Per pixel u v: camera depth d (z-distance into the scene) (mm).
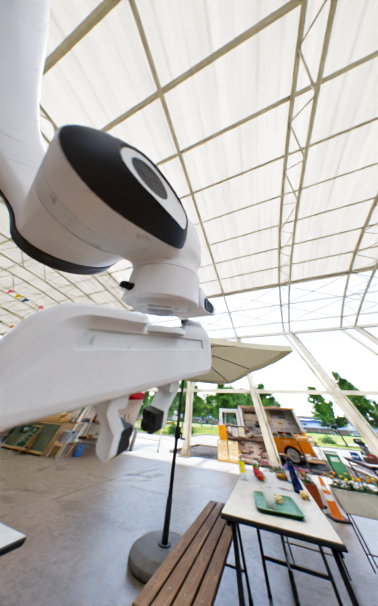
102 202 86
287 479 1409
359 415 4682
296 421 6206
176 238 127
